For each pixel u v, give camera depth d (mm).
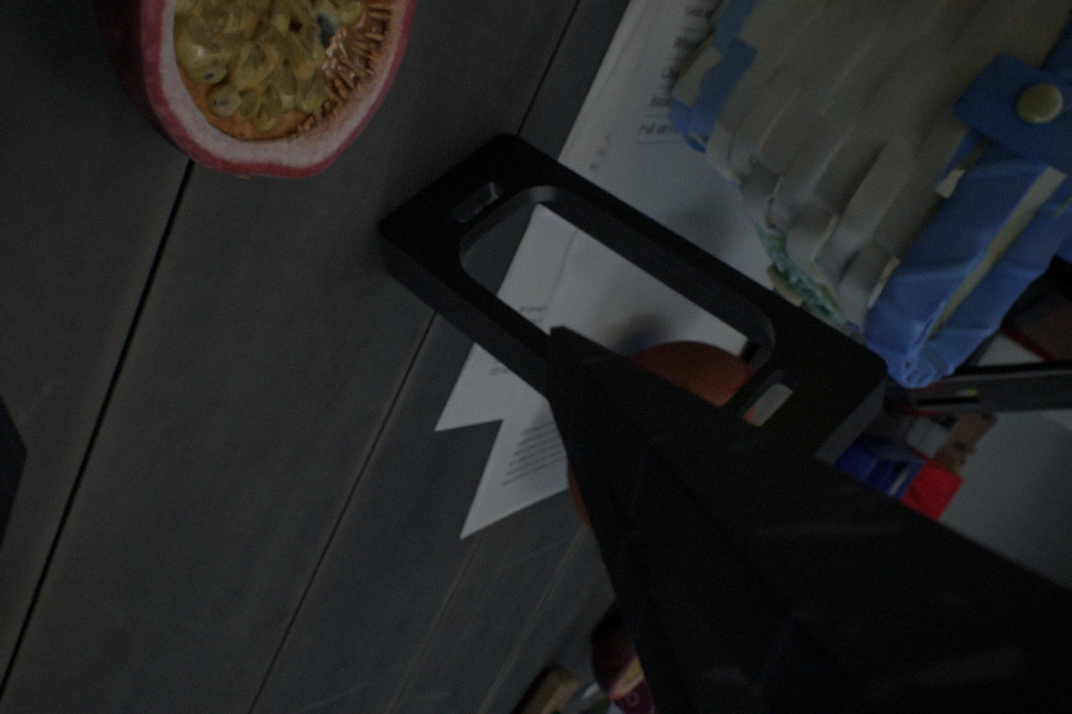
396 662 418
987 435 1765
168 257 210
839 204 272
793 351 213
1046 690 51
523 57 260
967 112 245
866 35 272
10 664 247
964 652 53
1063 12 242
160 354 224
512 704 576
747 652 64
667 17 298
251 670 332
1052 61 239
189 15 150
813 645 55
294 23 170
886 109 264
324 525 316
